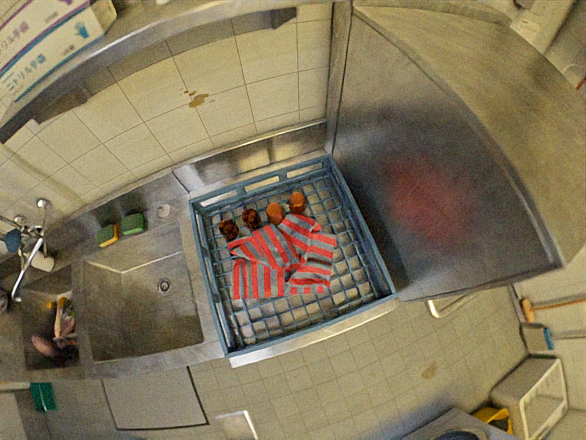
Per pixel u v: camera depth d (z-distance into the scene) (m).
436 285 0.455
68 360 0.803
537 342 1.113
